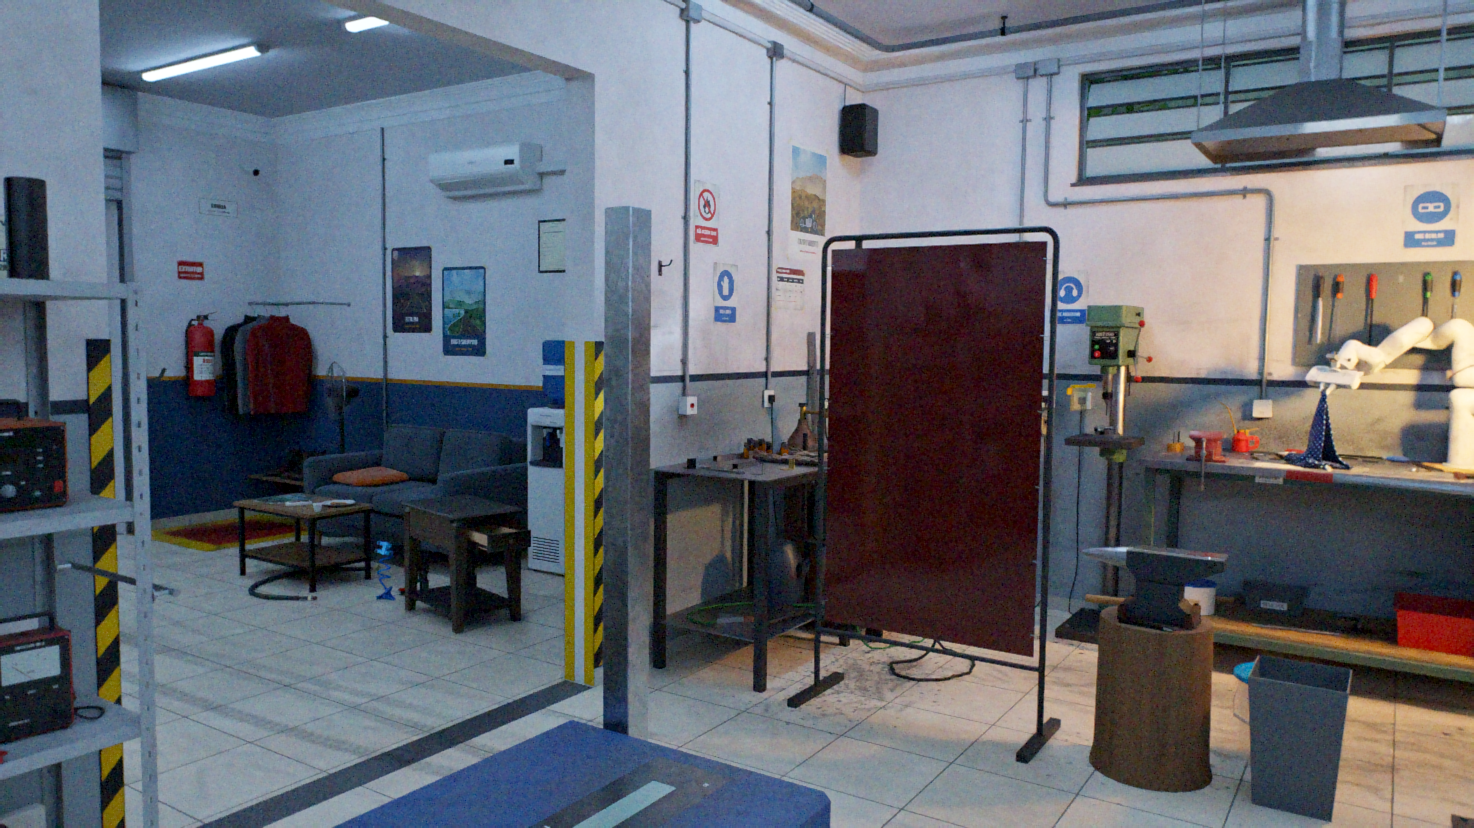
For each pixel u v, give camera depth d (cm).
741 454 467.3
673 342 443.4
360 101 711.7
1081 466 525.3
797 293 531.0
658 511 428.8
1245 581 476.3
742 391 491.6
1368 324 452.1
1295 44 463.8
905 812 304.8
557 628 491.6
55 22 237.0
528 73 626.6
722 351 475.5
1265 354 474.4
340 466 669.0
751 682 417.9
